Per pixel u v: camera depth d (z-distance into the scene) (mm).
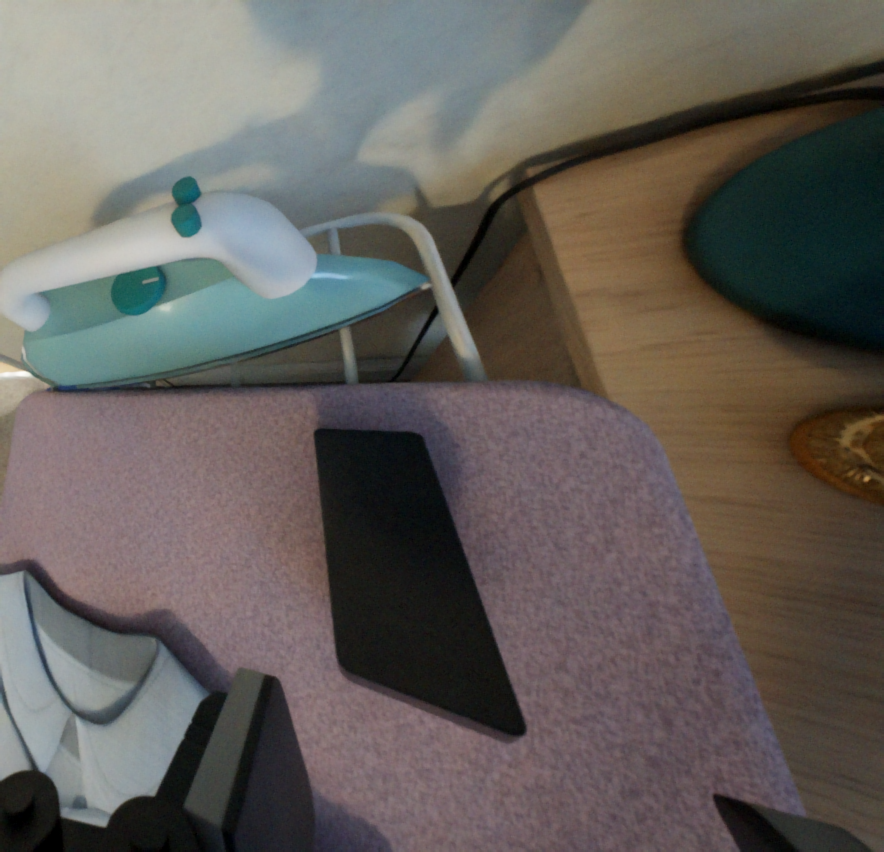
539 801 122
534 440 146
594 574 128
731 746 105
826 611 159
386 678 109
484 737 133
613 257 227
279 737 59
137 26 229
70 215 419
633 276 220
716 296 200
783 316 180
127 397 281
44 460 318
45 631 259
